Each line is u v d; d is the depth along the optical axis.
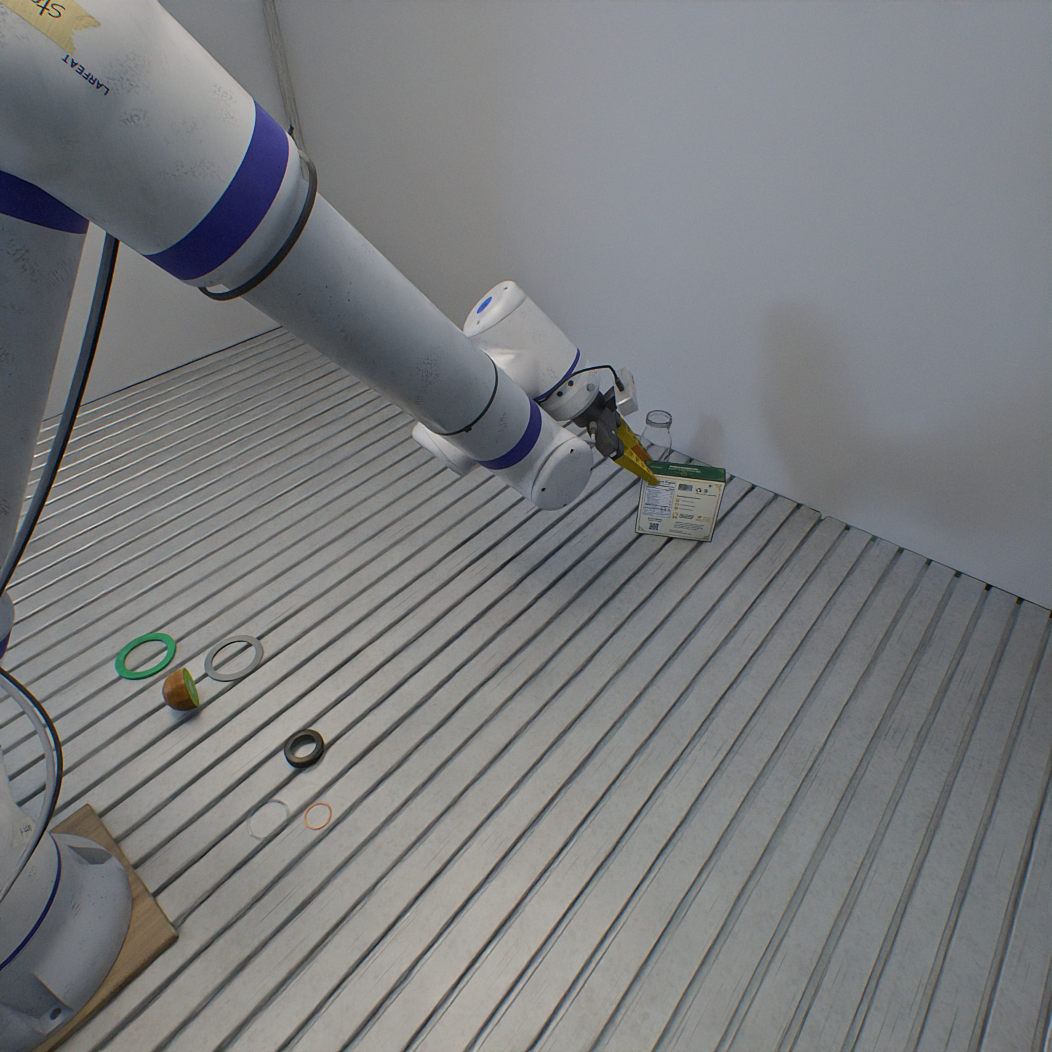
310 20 1.348
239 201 0.406
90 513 1.183
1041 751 0.816
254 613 1.000
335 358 0.554
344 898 0.698
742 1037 0.606
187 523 1.155
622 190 1.090
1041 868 0.714
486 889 0.703
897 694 0.894
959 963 0.649
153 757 0.822
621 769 0.805
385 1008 0.635
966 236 0.818
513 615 0.990
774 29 0.837
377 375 0.573
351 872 0.718
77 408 0.505
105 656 0.940
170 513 1.176
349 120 1.425
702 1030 0.611
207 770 0.816
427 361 0.581
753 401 1.133
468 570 1.062
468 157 1.264
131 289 1.433
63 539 1.127
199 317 1.572
